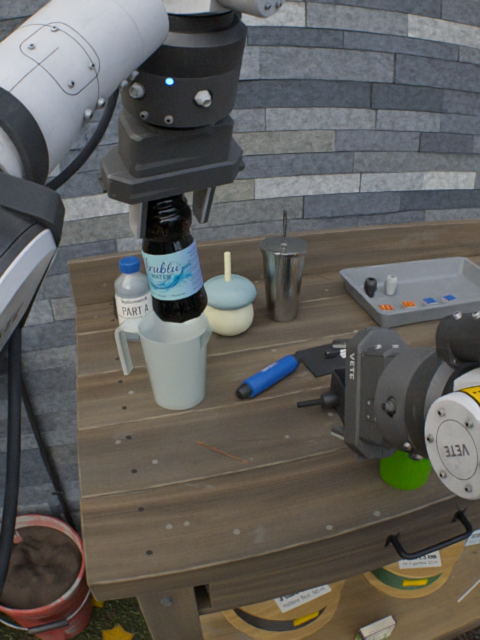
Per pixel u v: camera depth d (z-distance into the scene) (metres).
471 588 1.089
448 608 1.049
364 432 0.441
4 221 0.157
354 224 1.128
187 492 0.571
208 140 0.388
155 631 0.592
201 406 0.706
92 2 0.207
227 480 0.588
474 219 1.121
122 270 0.791
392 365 0.391
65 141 0.219
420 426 0.336
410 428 0.349
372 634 0.948
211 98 0.335
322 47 0.908
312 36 0.884
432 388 0.332
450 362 0.332
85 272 0.921
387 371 0.391
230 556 0.495
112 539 0.509
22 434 1.162
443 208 1.168
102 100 0.231
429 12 0.903
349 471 0.596
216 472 0.600
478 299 0.884
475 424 0.254
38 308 1.018
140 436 0.652
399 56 0.941
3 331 0.180
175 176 0.401
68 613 1.084
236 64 0.327
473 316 0.310
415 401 0.342
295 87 0.935
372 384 0.432
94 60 0.213
